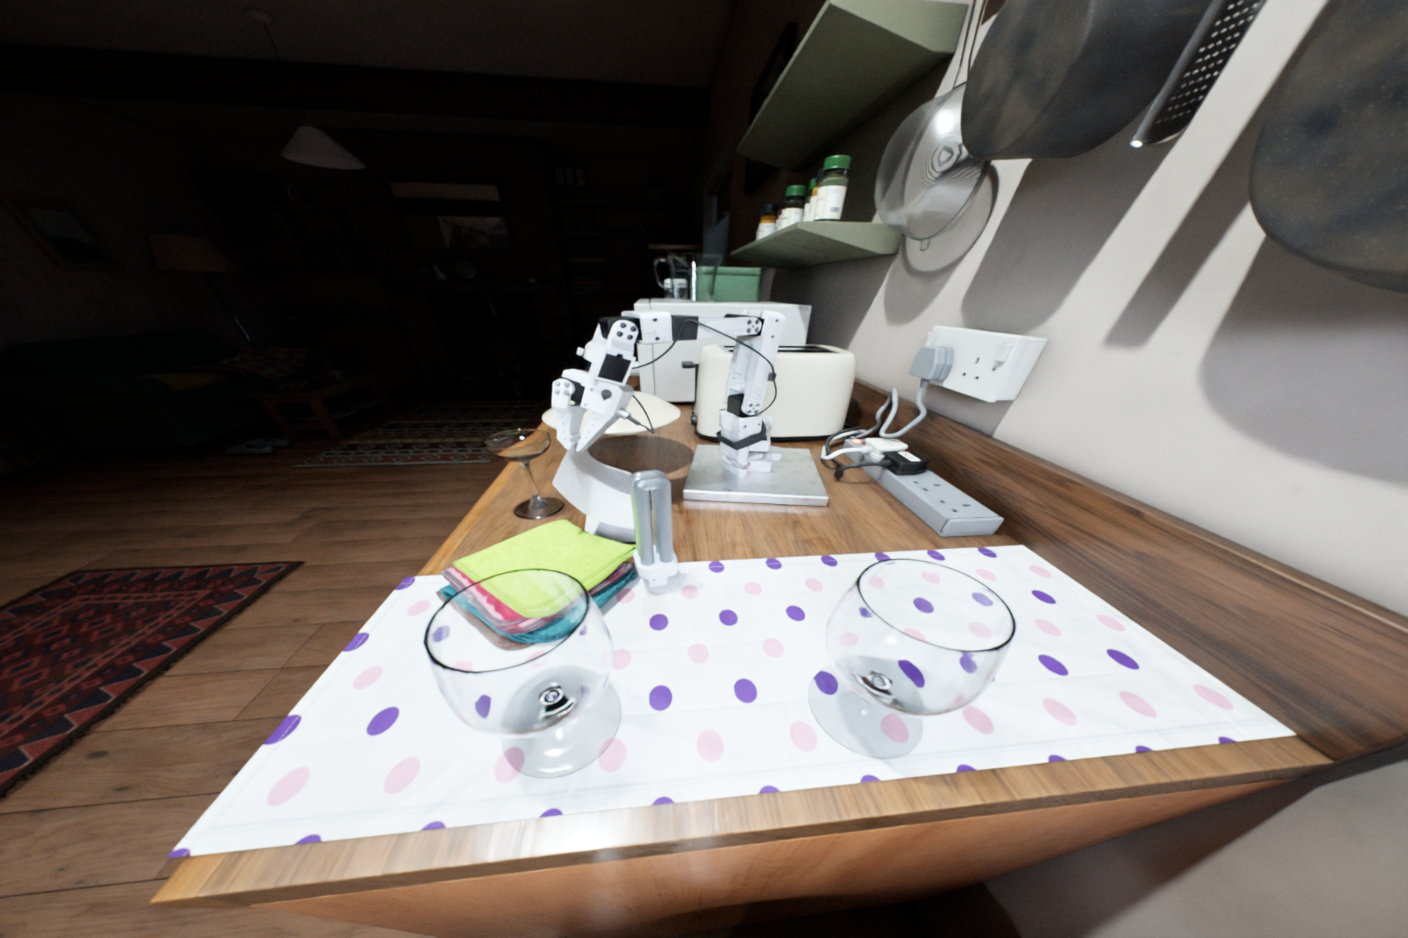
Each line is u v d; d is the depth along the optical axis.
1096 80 0.280
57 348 2.241
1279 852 0.271
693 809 0.209
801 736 0.243
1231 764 0.233
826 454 0.667
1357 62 0.178
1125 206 0.338
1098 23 0.258
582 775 0.222
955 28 0.496
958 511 0.448
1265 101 0.259
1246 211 0.270
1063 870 0.425
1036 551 0.415
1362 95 0.179
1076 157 0.374
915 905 0.701
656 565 0.335
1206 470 0.297
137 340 2.605
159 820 0.812
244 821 0.201
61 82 2.072
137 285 2.851
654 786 0.218
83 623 1.269
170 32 1.869
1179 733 0.248
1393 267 0.182
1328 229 0.196
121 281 2.766
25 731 0.964
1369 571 0.230
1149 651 0.305
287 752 0.231
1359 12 0.175
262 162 3.357
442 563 0.392
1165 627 0.311
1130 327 0.339
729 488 0.515
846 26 0.502
